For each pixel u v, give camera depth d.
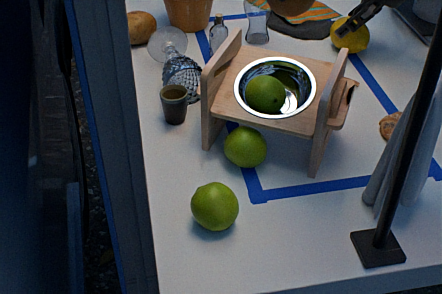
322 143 0.858
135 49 1.189
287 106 0.919
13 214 0.466
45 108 0.814
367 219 0.813
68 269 0.807
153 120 0.996
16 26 0.657
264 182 0.873
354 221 0.810
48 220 0.686
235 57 0.938
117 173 0.529
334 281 0.730
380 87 1.078
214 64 0.847
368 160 0.914
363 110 1.021
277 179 0.878
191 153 0.927
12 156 0.506
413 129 0.615
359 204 0.837
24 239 0.487
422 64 1.144
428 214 0.821
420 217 0.817
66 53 1.765
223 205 0.758
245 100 0.915
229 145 0.865
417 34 1.238
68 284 0.783
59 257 0.734
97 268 1.597
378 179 0.792
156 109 1.022
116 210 0.562
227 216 0.761
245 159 0.861
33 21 0.764
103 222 1.733
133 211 0.581
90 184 1.864
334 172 0.891
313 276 0.735
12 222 0.458
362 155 0.923
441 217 0.817
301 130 0.835
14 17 0.659
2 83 0.536
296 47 1.196
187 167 0.900
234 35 0.915
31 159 0.591
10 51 0.598
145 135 0.963
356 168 0.899
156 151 0.930
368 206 0.834
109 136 0.498
